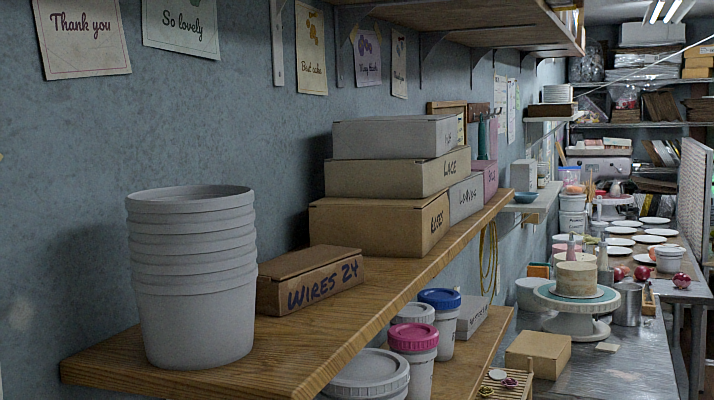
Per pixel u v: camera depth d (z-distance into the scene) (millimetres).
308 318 654
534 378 2223
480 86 2270
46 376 557
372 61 1260
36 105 540
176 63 707
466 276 2141
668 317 4423
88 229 596
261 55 874
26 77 530
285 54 937
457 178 1108
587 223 4664
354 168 960
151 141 672
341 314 663
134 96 647
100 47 601
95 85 599
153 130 675
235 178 822
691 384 3180
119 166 630
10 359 524
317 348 574
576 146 5334
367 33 1235
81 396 594
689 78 5395
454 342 1357
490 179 1372
